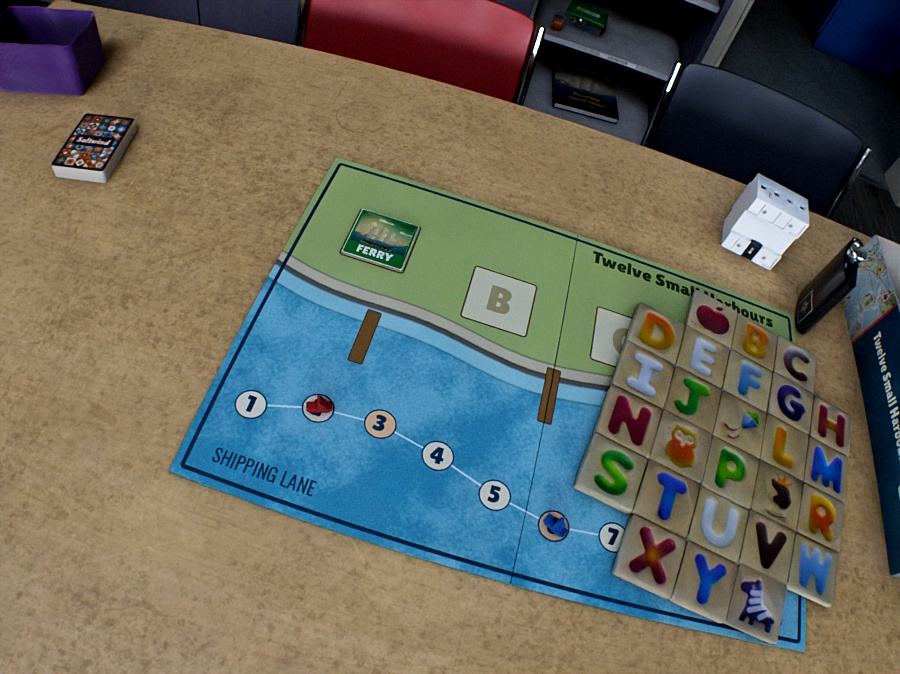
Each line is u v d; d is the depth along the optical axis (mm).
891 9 2637
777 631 464
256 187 625
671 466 531
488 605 451
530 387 557
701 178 779
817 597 487
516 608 453
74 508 426
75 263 537
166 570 418
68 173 583
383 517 470
